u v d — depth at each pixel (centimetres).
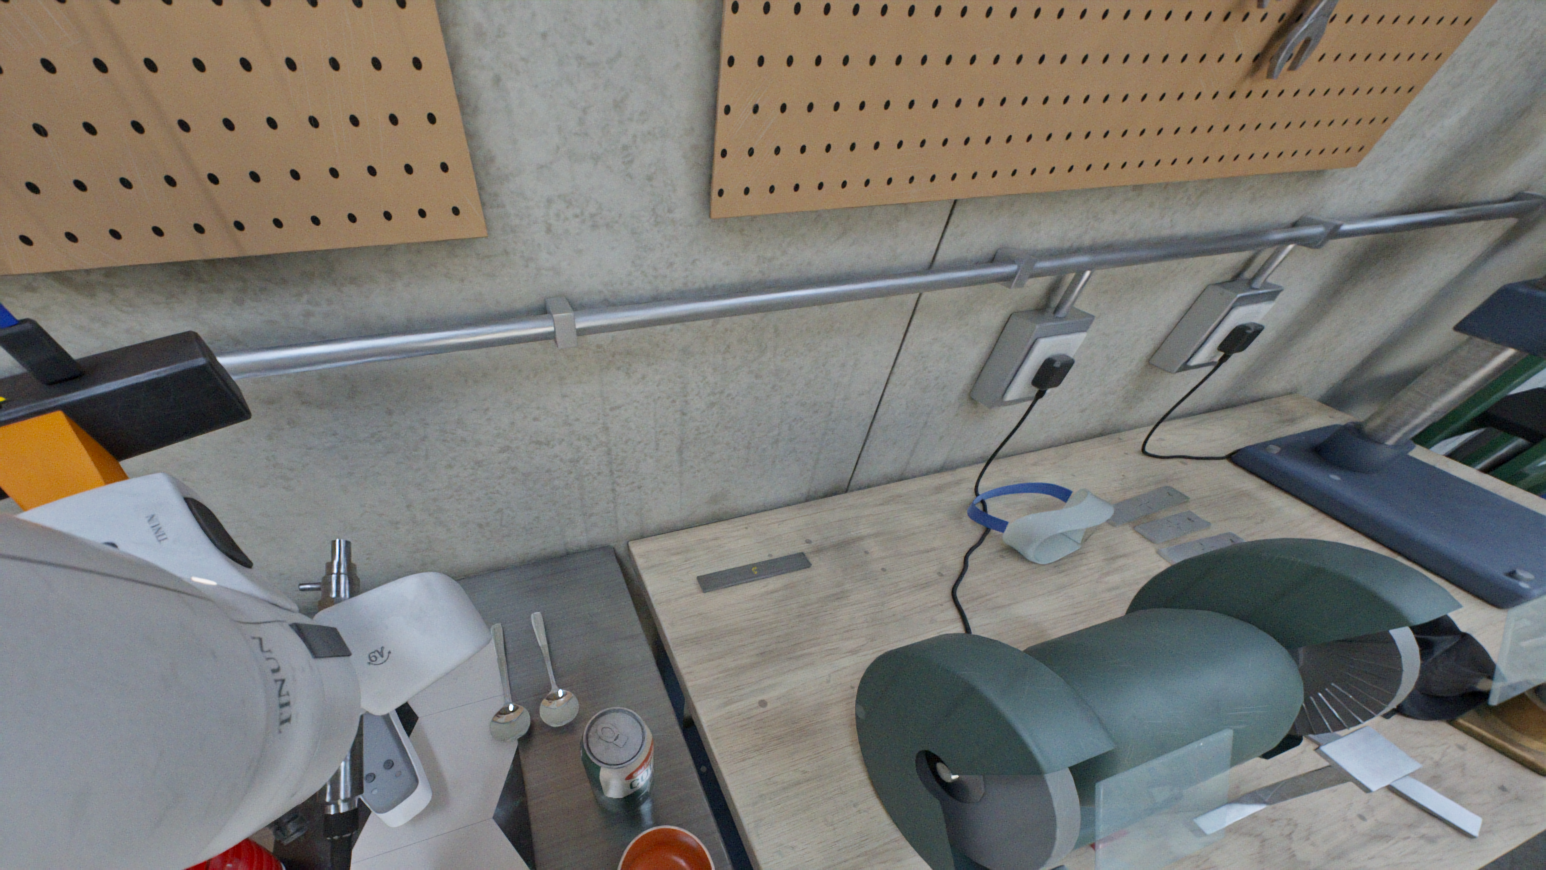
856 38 37.4
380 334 41.3
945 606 65.7
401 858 45.2
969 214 53.0
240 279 38.2
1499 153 71.6
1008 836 32.8
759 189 42.8
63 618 7.0
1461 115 64.3
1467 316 67.7
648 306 46.2
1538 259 96.8
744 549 72.4
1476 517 73.2
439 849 45.8
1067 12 40.5
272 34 28.9
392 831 46.7
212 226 33.9
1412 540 71.2
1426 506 74.8
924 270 56.2
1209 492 82.2
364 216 36.0
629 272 46.6
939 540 74.0
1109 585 68.4
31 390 16.7
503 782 49.8
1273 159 57.3
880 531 75.2
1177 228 63.2
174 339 18.8
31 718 6.1
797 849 46.3
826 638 62.1
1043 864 30.6
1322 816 48.7
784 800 49.2
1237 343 73.4
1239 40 46.4
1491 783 51.0
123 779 7.4
